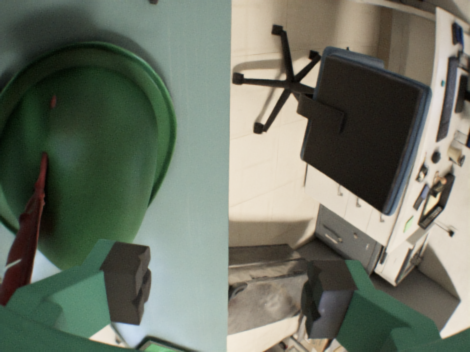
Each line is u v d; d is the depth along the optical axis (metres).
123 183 0.284
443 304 1.906
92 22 0.302
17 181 0.258
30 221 0.237
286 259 2.147
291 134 1.933
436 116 1.348
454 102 1.470
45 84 0.288
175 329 0.594
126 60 0.339
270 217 2.151
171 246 0.497
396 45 1.954
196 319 0.616
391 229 1.671
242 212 1.974
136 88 0.351
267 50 1.581
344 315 0.082
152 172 0.339
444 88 1.305
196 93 0.412
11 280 0.212
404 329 0.061
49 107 0.273
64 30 0.288
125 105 0.315
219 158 0.478
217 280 0.598
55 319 0.056
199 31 0.377
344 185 1.114
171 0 0.340
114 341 0.482
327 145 1.166
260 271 1.899
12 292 0.207
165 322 0.568
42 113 0.269
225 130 0.463
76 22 0.292
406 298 2.027
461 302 1.882
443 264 2.039
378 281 2.196
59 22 0.280
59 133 0.262
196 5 0.359
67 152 0.259
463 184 1.798
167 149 0.417
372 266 2.130
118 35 0.325
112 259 0.083
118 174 0.281
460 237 1.879
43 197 0.240
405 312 0.068
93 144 0.272
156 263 0.494
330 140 1.151
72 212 0.251
